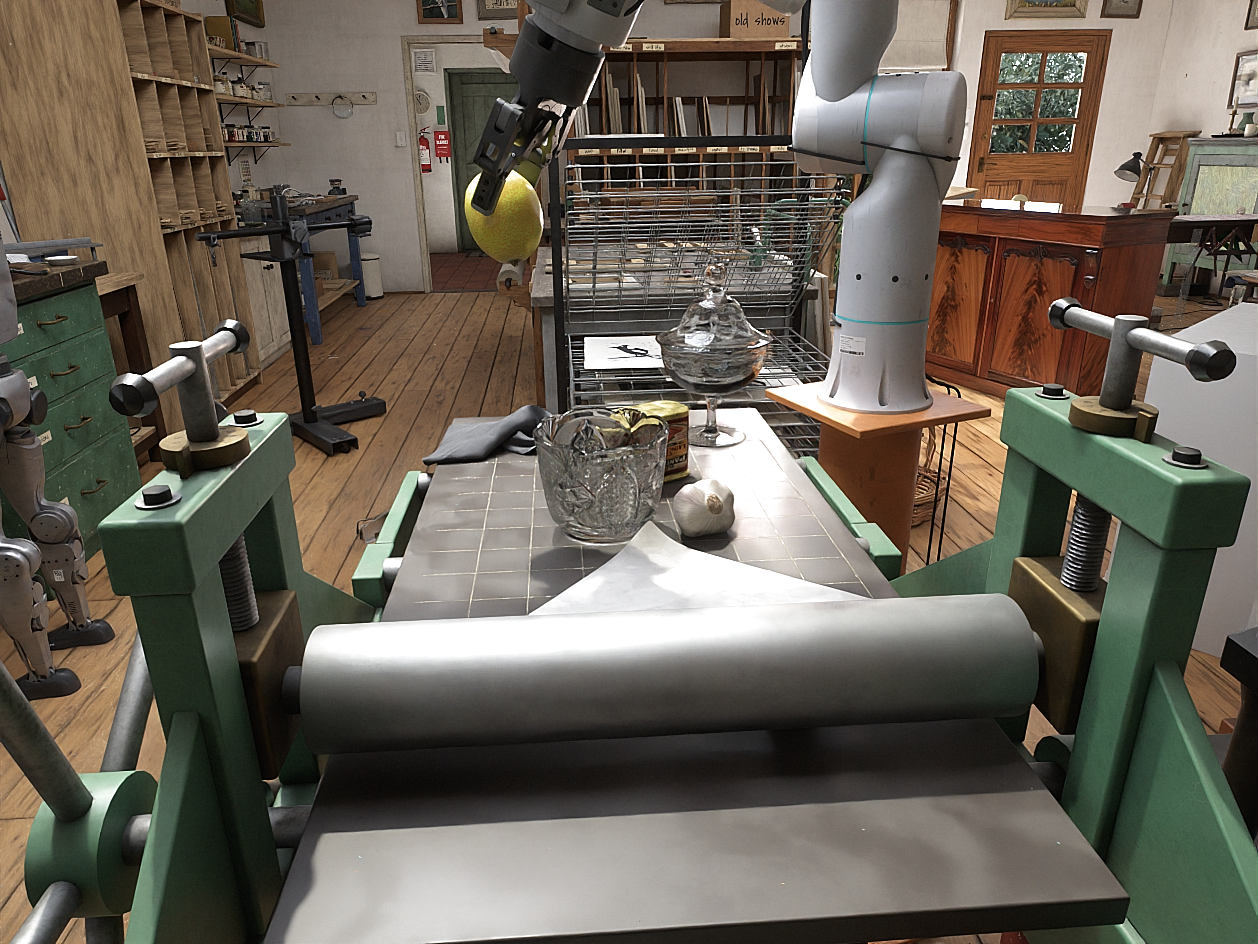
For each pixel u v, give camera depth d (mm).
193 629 429
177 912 414
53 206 3592
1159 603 462
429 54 9807
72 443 2652
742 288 2712
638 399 2275
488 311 6850
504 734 521
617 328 2723
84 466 2713
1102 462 492
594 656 520
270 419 552
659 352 2335
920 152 1053
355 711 507
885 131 1057
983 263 4335
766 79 7308
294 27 6937
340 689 507
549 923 439
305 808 581
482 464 1074
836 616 542
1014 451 598
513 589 770
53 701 2064
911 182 1065
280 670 528
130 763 601
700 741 571
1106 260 3759
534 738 528
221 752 457
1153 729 477
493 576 794
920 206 1079
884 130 1057
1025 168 7710
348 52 7027
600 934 434
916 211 1080
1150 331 476
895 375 1154
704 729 534
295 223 3512
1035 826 496
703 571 794
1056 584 554
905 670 525
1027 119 7568
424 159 10119
